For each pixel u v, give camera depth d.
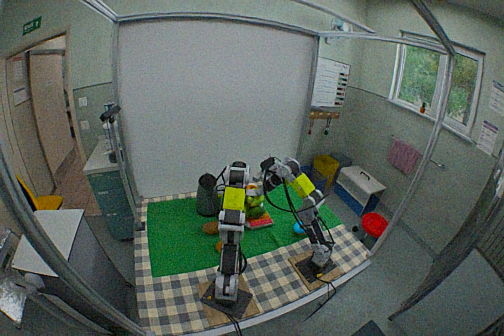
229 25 0.873
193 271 0.793
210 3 1.330
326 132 2.516
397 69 1.827
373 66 2.083
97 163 1.198
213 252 0.901
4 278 0.438
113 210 1.366
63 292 0.529
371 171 2.445
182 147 1.126
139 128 0.971
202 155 1.201
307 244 0.978
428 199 1.620
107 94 1.385
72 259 0.603
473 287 0.404
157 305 0.612
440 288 0.660
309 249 0.948
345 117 2.612
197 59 0.913
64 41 1.956
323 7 0.556
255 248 0.945
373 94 2.206
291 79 1.164
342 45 2.007
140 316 0.546
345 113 2.574
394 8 1.434
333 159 2.628
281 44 1.023
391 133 2.063
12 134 0.955
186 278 0.756
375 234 1.650
